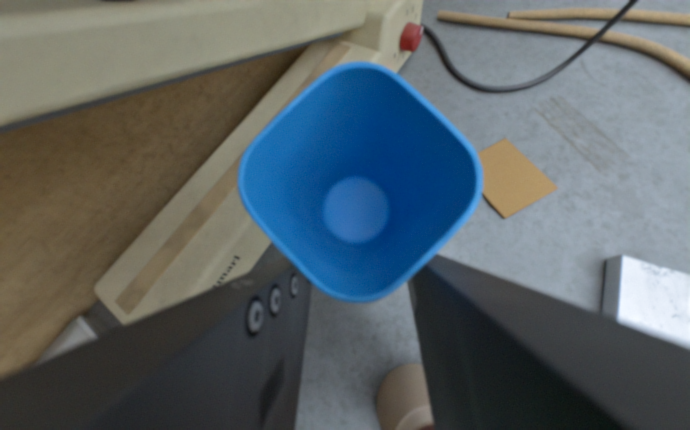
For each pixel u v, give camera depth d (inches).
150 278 7.75
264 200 3.58
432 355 2.82
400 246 4.09
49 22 3.64
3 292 7.93
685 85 10.46
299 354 3.37
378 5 9.62
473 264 9.02
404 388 6.30
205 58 5.59
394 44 10.75
